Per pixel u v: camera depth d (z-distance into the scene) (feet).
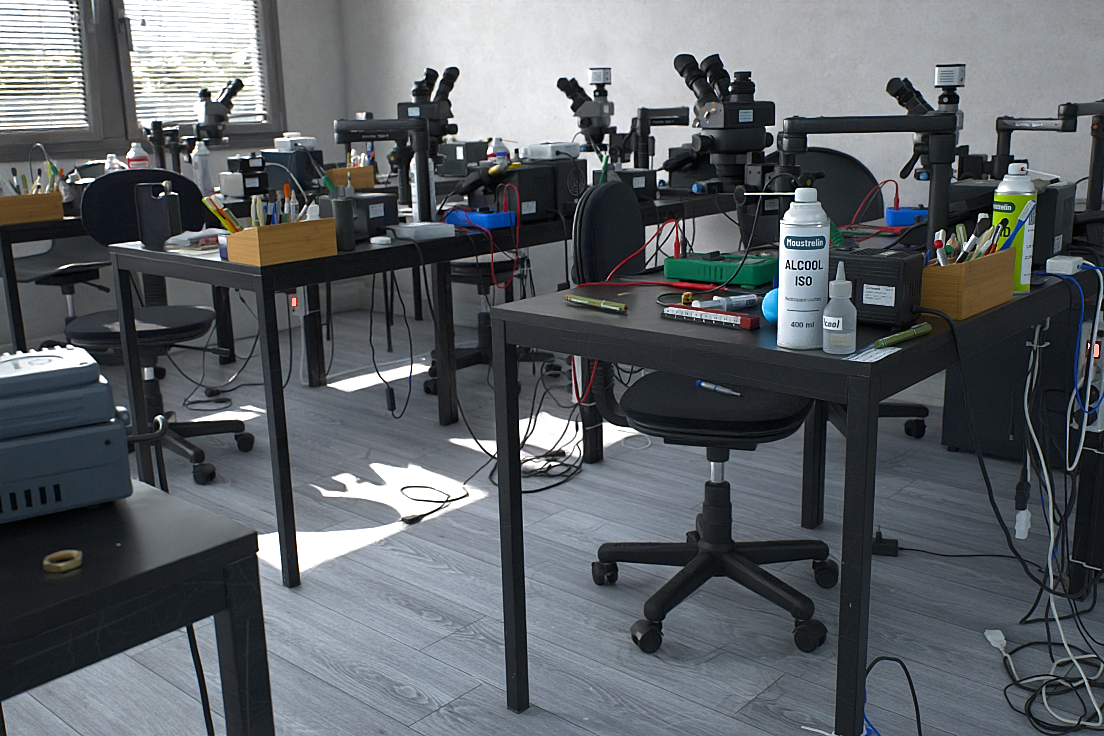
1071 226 6.710
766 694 6.460
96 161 14.417
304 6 17.380
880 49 11.951
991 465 10.246
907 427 11.103
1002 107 11.212
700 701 6.405
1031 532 8.691
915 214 8.532
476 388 13.452
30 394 2.860
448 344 11.787
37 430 2.875
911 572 8.032
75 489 2.953
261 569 8.383
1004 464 10.264
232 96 13.761
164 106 15.814
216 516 2.945
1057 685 6.440
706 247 13.998
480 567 8.315
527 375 14.015
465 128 16.499
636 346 5.189
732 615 7.446
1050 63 10.822
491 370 14.322
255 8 16.735
